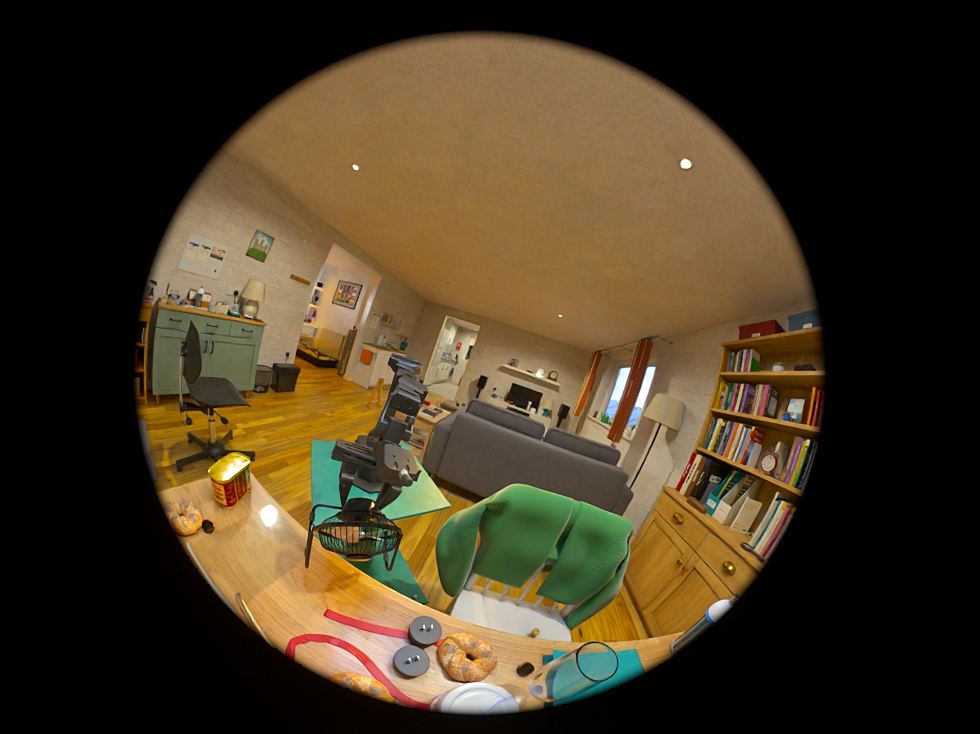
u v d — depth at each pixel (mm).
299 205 1539
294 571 198
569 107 426
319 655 85
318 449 634
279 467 1061
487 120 598
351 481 260
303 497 960
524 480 1472
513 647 189
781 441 481
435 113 587
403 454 255
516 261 1910
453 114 587
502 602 471
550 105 445
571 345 4572
